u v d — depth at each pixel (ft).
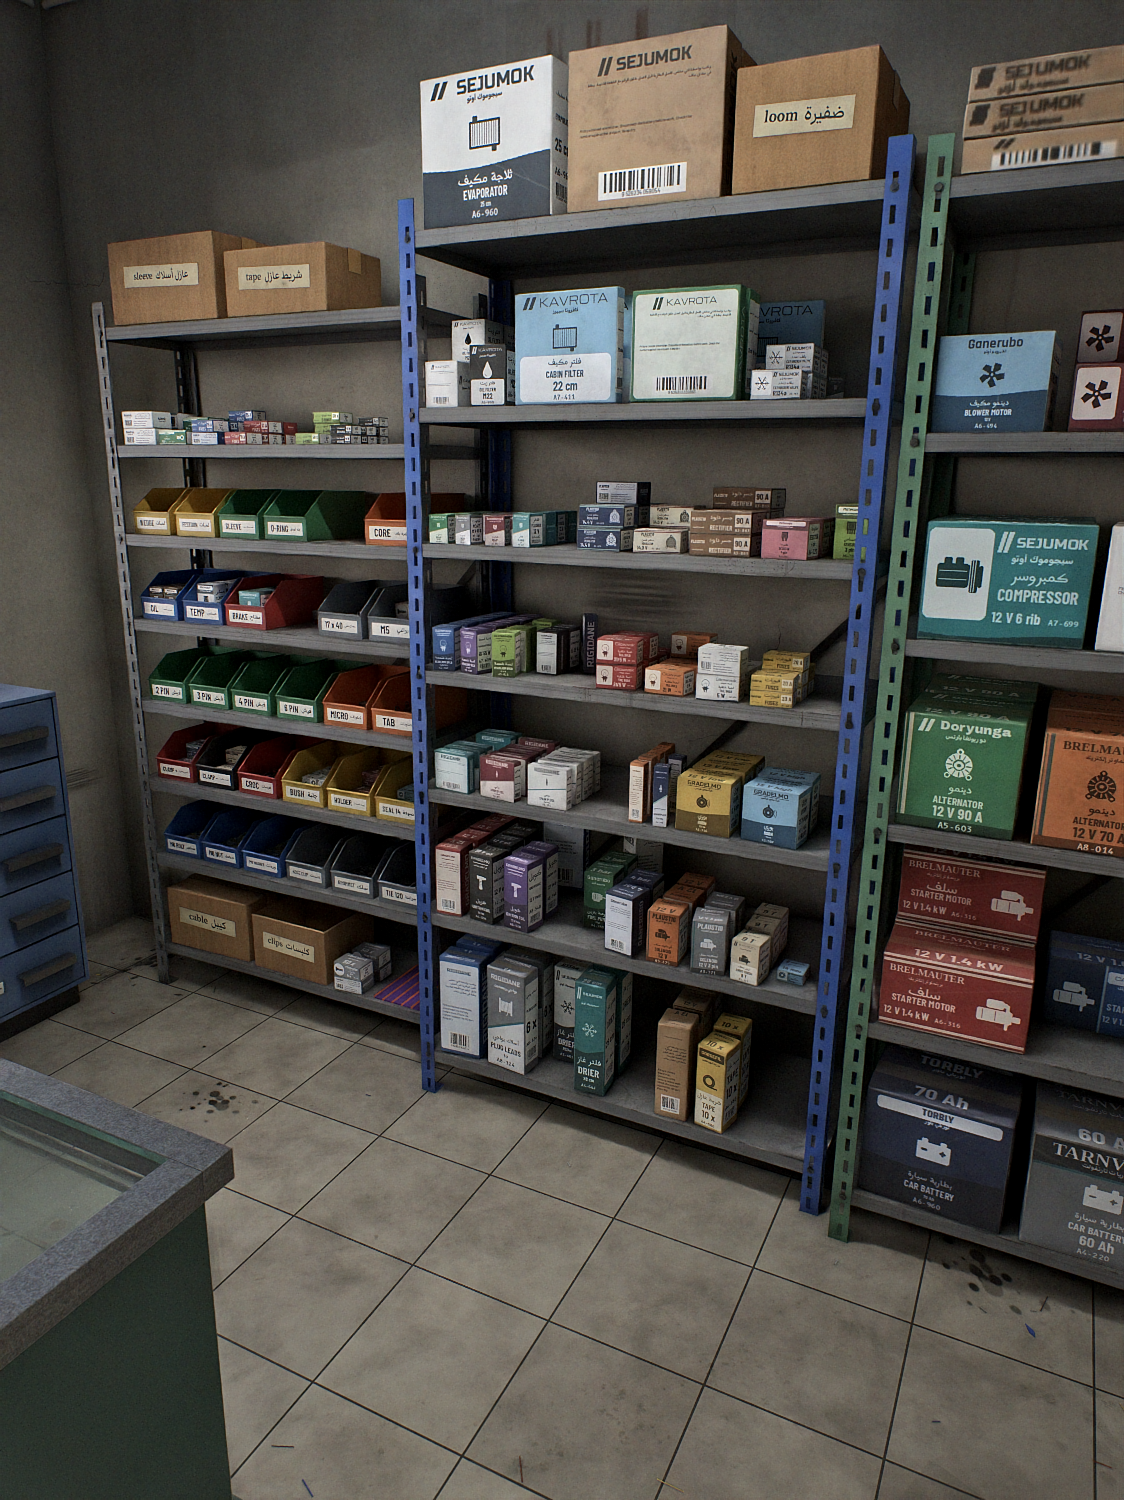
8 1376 2.332
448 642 7.401
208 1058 8.859
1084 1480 5.209
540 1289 6.390
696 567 6.398
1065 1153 6.052
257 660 9.299
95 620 10.723
